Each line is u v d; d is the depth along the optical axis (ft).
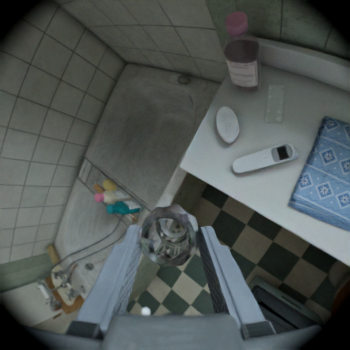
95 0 1.561
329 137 1.040
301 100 1.191
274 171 1.251
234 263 0.328
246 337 0.179
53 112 2.642
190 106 3.182
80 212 3.860
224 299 0.248
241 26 0.785
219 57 1.726
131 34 2.062
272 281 3.279
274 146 1.264
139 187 4.438
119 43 2.497
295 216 1.154
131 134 4.000
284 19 0.899
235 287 0.266
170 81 2.703
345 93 1.043
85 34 2.400
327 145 1.061
